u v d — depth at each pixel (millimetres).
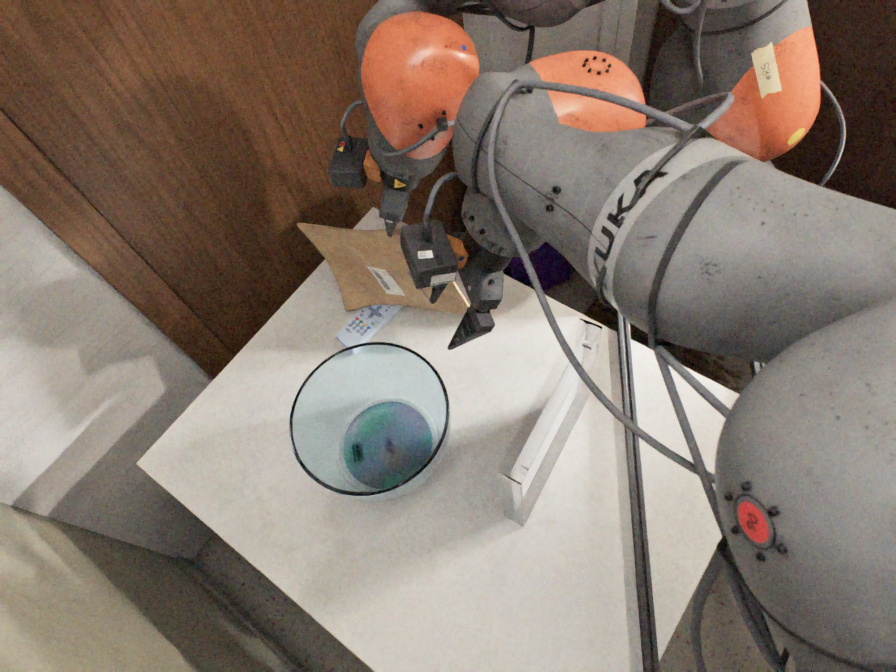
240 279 1361
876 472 239
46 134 893
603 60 538
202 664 1133
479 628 935
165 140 1050
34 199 915
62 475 1237
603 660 897
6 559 949
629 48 1469
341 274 1197
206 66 1046
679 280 380
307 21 1173
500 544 990
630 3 1381
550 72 535
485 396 1115
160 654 1038
